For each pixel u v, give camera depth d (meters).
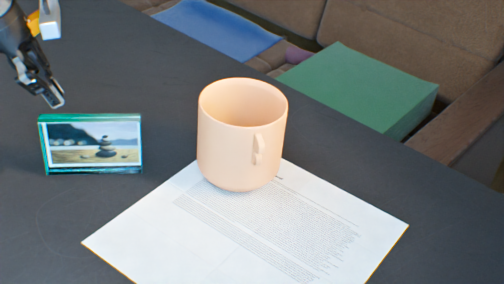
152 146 1.113
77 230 0.931
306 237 0.957
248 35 2.169
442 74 1.866
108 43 1.410
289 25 2.196
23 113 1.163
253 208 1.001
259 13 2.275
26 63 0.854
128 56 1.369
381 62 1.879
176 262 0.895
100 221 0.950
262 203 1.013
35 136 1.109
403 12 1.904
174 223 0.959
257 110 1.072
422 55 1.894
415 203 1.044
